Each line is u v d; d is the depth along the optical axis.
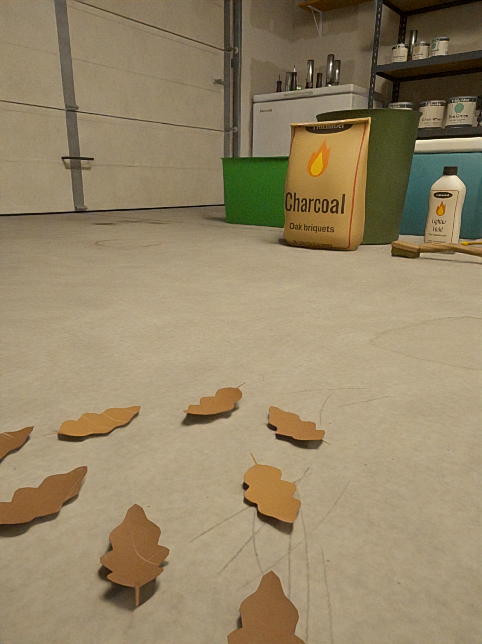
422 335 0.688
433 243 1.456
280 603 0.246
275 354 0.606
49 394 0.488
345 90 3.451
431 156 1.812
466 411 0.464
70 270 1.129
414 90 3.748
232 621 0.243
